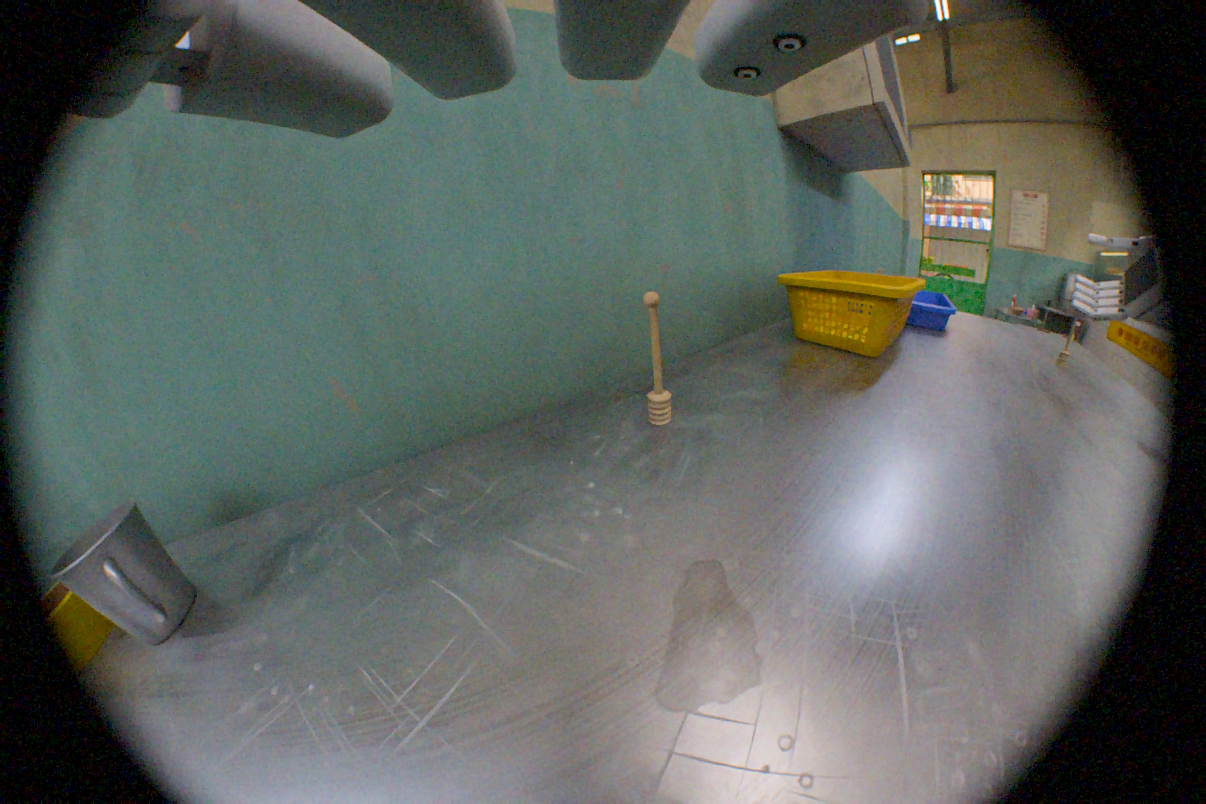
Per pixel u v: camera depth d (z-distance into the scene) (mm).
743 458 178
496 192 226
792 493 140
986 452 100
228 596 85
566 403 300
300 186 141
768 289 475
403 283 214
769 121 359
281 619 85
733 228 384
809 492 137
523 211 244
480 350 267
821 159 479
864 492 122
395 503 182
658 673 76
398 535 153
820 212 524
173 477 120
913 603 61
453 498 184
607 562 128
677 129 286
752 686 63
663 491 167
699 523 139
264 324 158
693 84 272
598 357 336
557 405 299
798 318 361
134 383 85
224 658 50
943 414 151
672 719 60
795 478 150
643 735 56
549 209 255
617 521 151
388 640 89
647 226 312
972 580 51
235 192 110
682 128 289
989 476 85
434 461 230
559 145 235
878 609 67
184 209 85
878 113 235
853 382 236
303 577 114
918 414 163
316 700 54
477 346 264
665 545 131
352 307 197
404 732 54
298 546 137
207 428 141
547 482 191
